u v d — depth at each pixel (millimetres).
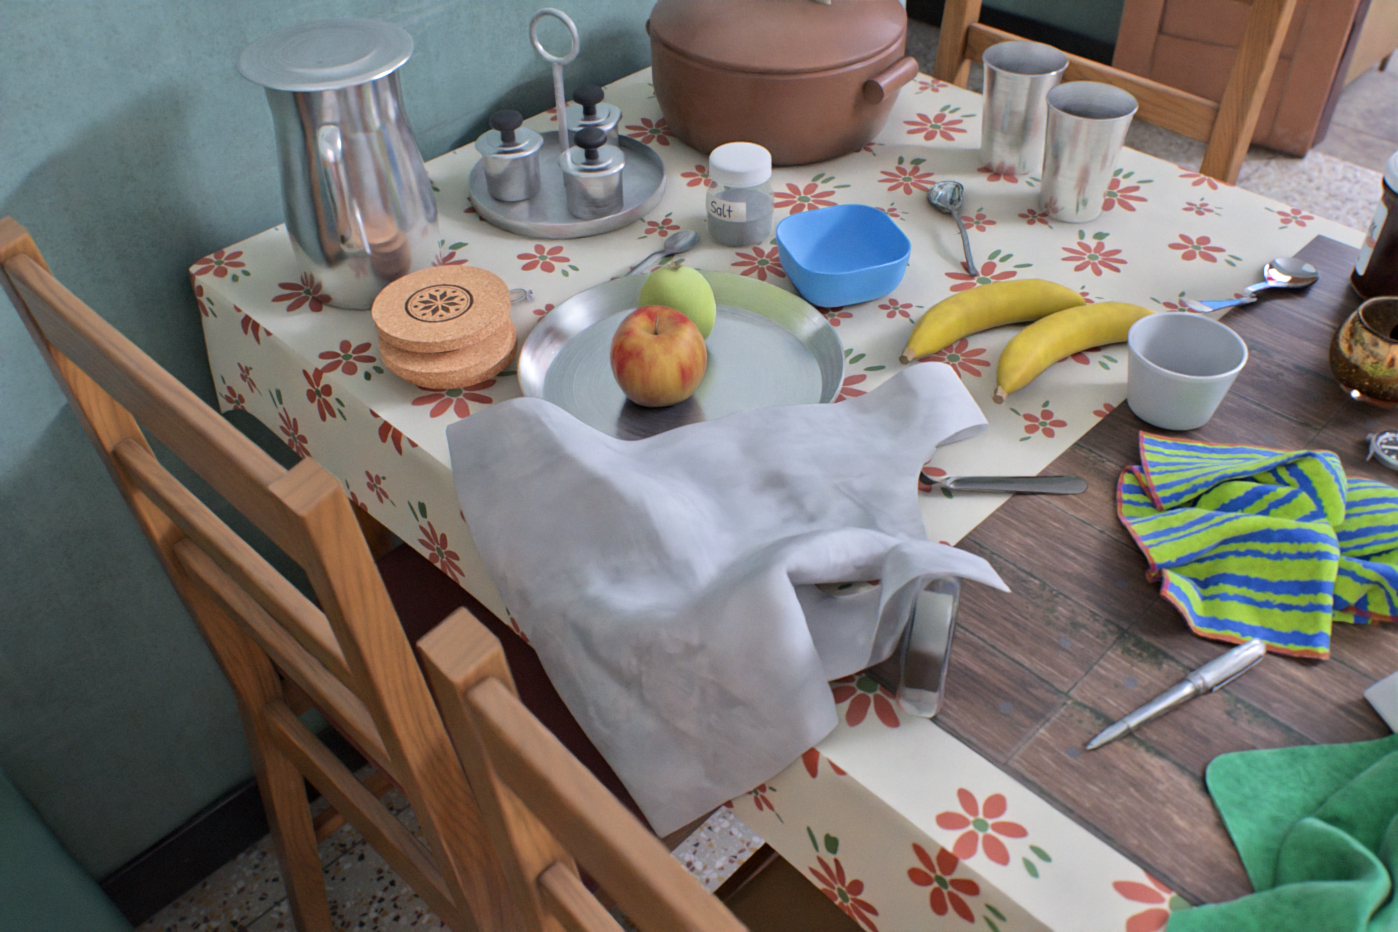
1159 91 1319
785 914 936
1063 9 3057
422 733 748
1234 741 695
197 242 1106
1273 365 952
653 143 1243
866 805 676
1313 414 907
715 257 1082
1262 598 757
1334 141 2820
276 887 1475
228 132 1079
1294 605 749
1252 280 1041
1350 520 801
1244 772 677
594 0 1302
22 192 979
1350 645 745
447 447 898
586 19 1307
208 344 1108
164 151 1046
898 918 694
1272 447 881
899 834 665
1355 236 1090
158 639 1281
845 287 989
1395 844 599
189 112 1045
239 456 642
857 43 1141
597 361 969
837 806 697
